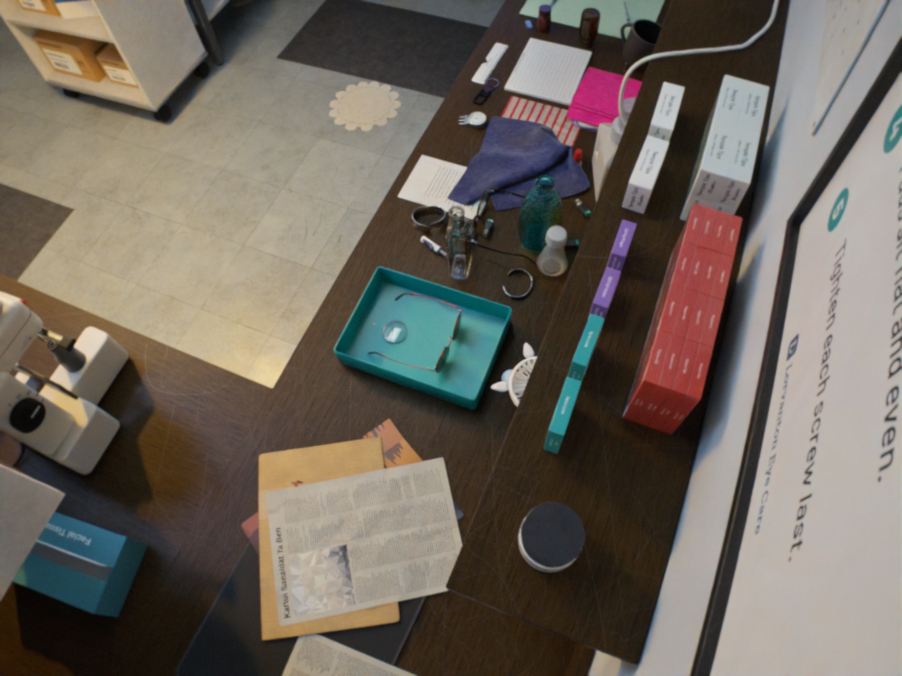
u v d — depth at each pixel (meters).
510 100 1.421
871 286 0.314
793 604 0.278
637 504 0.632
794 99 0.741
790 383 0.397
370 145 2.595
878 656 0.196
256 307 2.240
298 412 1.079
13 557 0.660
